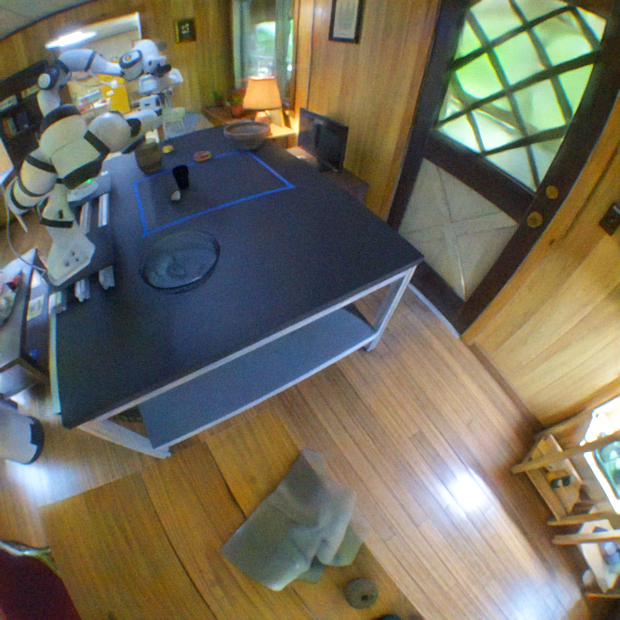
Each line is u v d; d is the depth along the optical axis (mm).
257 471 534
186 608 320
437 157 1256
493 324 1379
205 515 463
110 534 392
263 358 1246
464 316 1565
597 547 576
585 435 749
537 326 1113
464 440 1253
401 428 1301
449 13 684
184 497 480
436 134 1183
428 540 947
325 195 1167
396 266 922
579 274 824
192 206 1081
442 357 1559
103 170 1368
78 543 354
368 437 1271
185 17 1848
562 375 1029
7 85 1141
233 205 1088
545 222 896
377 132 1515
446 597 742
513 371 1335
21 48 957
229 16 2086
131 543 392
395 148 1450
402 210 1670
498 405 1370
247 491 505
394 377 1473
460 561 857
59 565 298
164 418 1038
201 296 798
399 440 1262
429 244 1613
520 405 1328
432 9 719
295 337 1322
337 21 1189
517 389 1337
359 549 437
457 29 721
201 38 2177
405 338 1629
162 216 1037
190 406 1084
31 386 1103
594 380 851
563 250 863
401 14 866
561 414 1067
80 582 290
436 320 1722
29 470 909
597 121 480
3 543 411
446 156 1205
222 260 891
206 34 2162
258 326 749
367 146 1651
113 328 709
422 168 1392
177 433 1008
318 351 1284
